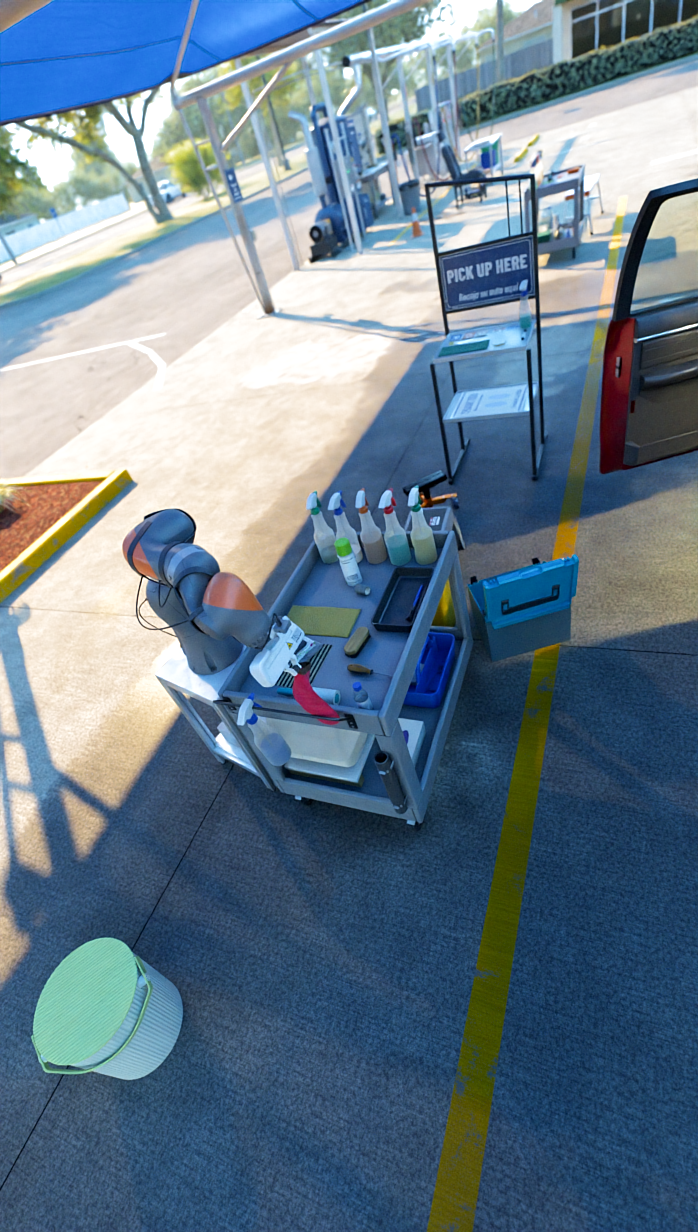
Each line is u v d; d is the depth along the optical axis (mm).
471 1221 1448
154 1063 1867
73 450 6996
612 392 2713
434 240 3405
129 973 1772
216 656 2208
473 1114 1594
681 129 11580
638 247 2228
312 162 11138
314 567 2444
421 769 2217
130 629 3816
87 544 4951
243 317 9865
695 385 2635
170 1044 1904
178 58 6922
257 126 10238
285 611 2264
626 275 2319
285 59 7052
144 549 1589
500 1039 1699
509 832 2140
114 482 5547
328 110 9710
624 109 16170
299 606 2262
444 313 3673
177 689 2294
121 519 5138
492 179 3109
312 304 9183
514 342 3365
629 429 2741
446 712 2302
